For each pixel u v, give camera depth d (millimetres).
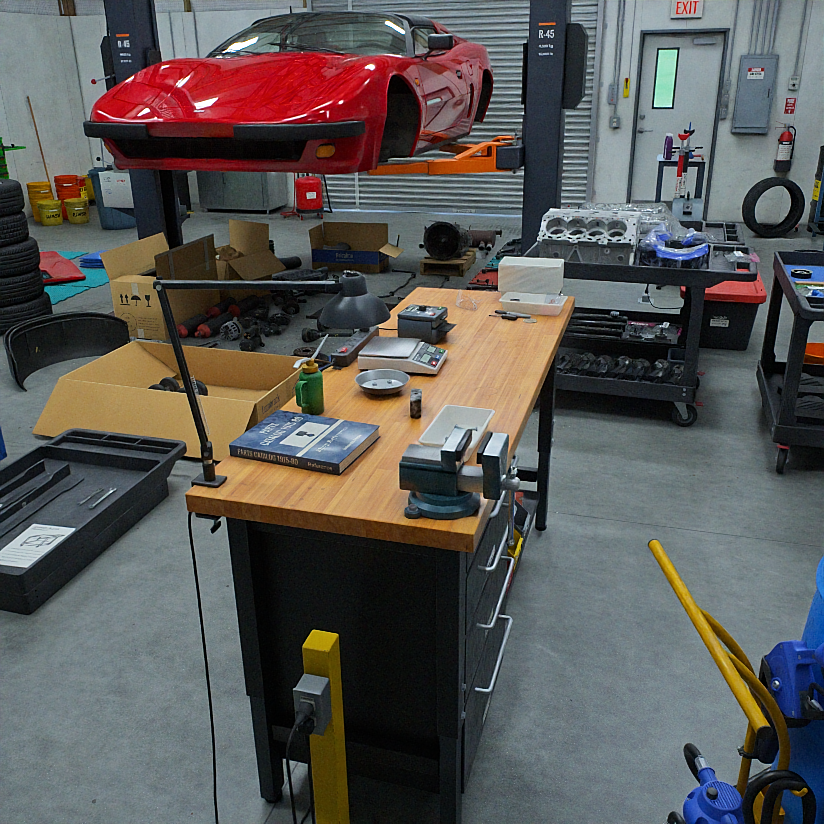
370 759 2004
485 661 2135
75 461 3796
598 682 2561
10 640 2791
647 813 2115
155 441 3862
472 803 2151
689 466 3902
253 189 10435
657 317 5411
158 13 10554
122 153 4590
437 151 10165
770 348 4478
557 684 2556
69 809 2152
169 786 2216
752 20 8745
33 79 10404
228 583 3078
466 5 9458
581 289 6918
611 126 9490
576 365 4686
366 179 10549
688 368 4151
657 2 8947
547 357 2490
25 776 2255
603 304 6487
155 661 2682
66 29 10879
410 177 10373
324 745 1796
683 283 3995
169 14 10501
